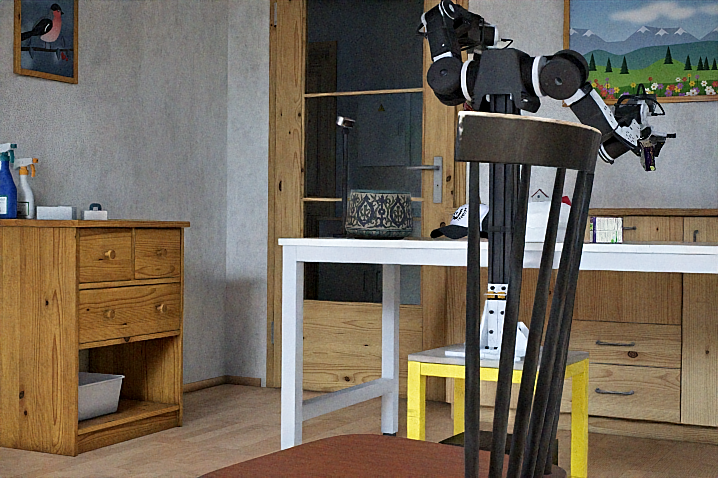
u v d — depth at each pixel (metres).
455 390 2.906
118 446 3.778
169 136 4.842
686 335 3.891
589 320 4.063
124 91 4.551
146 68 4.683
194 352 5.046
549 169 4.553
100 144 4.417
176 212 4.899
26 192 3.874
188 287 4.994
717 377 3.845
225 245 5.269
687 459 3.667
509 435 2.776
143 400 4.216
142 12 4.652
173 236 4.085
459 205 4.719
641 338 3.962
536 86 2.628
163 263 4.031
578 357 2.681
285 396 3.318
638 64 4.369
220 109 5.209
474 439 1.283
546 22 4.552
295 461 1.571
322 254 3.255
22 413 3.700
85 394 3.780
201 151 5.070
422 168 4.709
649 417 3.952
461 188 4.714
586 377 2.743
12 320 3.716
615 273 4.002
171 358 4.154
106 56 4.442
